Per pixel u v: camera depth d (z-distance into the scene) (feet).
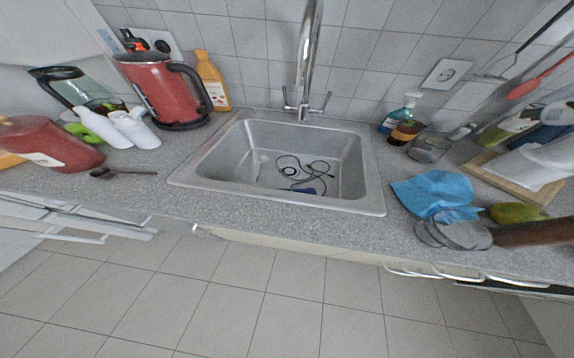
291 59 1.612
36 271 3.022
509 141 1.986
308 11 0.843
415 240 1.037
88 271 3.069
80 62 1.496
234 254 3.426
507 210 1.077
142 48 1.513
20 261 3.116
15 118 1.021
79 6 1.227
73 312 2.670
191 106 1.624
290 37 1.459
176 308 2.779
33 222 3.146
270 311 2.825
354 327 2.746
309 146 2.224
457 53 1.376
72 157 1.161
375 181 1.366
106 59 1.446
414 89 1.678
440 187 1.274
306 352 2.514
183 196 1.162
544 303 2.875
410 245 1.012
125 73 1.281
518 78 1.461
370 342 2.632
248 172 2.062
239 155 2.117
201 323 2.669
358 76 1.653
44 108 1.671
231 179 1.965
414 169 1.517
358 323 2.784
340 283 3.176
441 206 1.181
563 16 1.119
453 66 1.437
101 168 1.223
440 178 1.352
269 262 3.359
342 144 2.095
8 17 0.964
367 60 1.520
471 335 2.764
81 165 1.226
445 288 3.223
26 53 1.046
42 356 2.335
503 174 1.423
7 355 2.322
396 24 1.281
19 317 2.593
